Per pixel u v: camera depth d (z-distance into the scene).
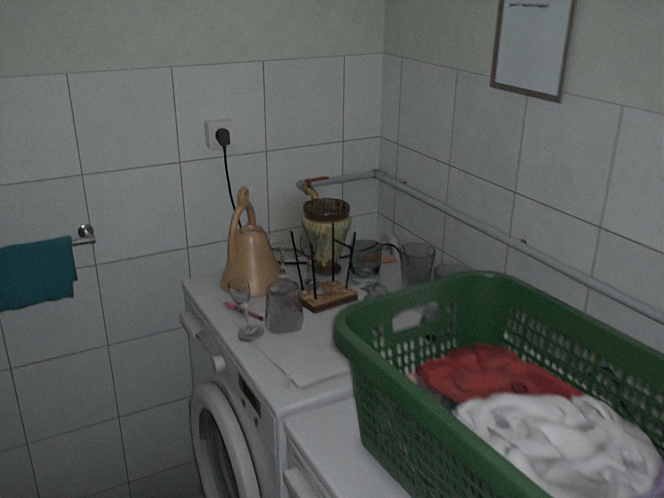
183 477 2.150
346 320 1.018
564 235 1.437
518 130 1.501
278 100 1.830
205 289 1.627
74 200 1.666
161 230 1.805
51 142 1.591
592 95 1.304
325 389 1.252
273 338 1.418
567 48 1.319
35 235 1.652
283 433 1.220
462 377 0.978
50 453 1.891
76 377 1.844
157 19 1.604
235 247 1.589
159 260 1.834
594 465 0.814
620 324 1.347
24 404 1.800
